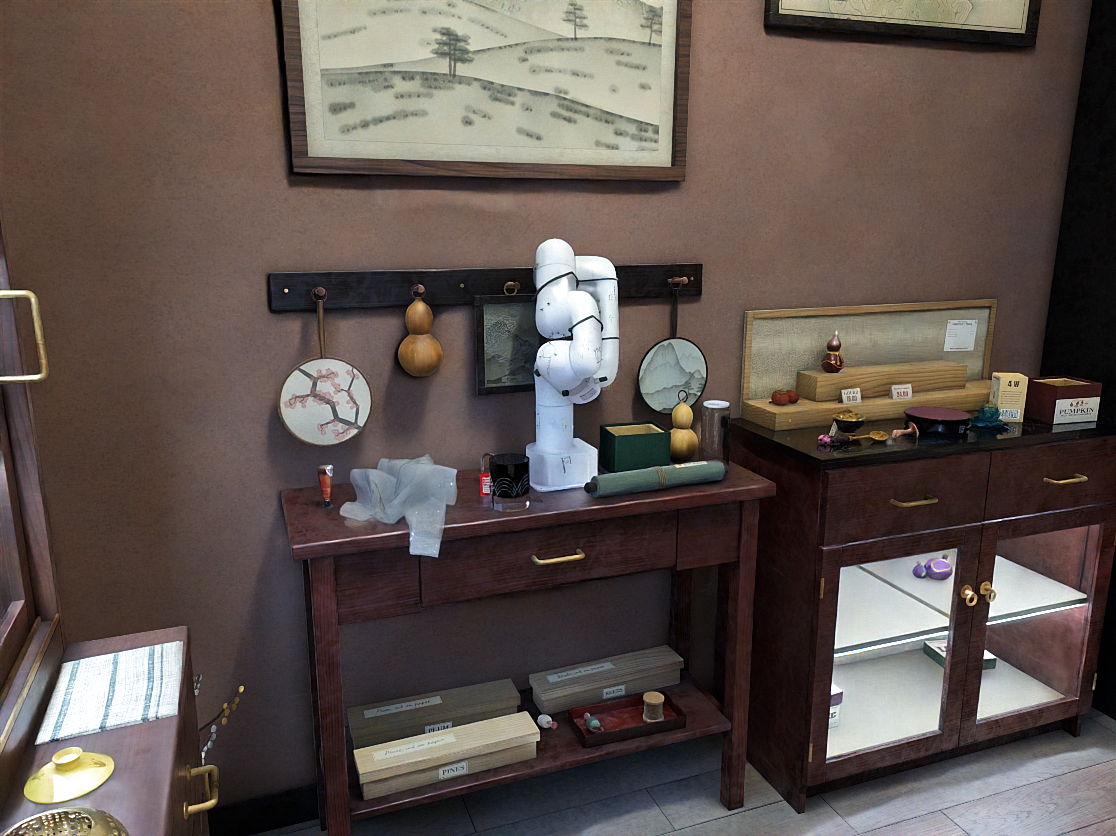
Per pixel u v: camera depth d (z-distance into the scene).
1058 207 2.376
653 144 1.905
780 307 2.127
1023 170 2.305
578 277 1.747
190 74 1.569
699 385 2.034
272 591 1.827
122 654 1.096
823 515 1.800
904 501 1.863
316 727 1.867
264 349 1.715
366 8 1.640
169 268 1.624
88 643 1.132
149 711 0.970
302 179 1.673
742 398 2.131
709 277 2.038
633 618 2.172
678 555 1.793
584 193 1.883
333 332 1.756
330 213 1.704
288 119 1.641
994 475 1.941
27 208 1.525
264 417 1.743
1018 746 2.237
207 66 1.575
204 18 1.558
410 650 1.971
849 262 2.171
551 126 1.815
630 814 1.977
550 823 1.949
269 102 1.624
